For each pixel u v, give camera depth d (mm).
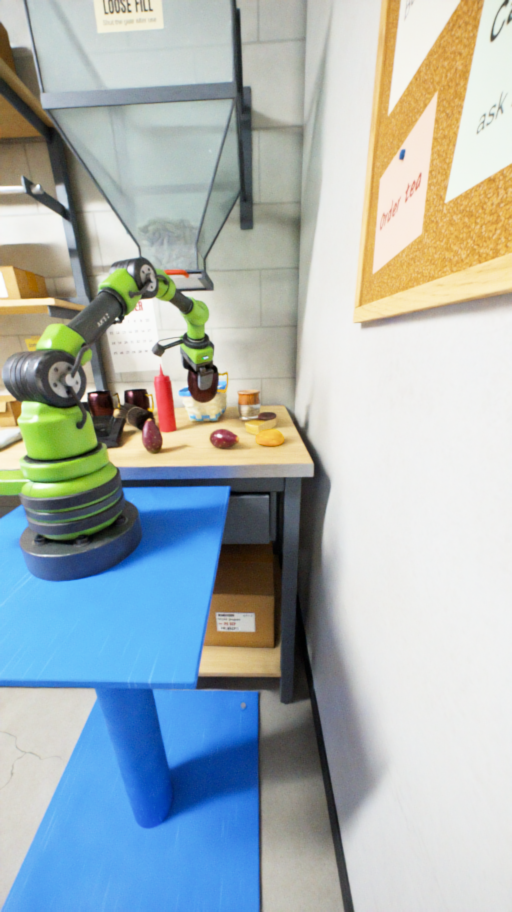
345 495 617
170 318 1242
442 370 293
